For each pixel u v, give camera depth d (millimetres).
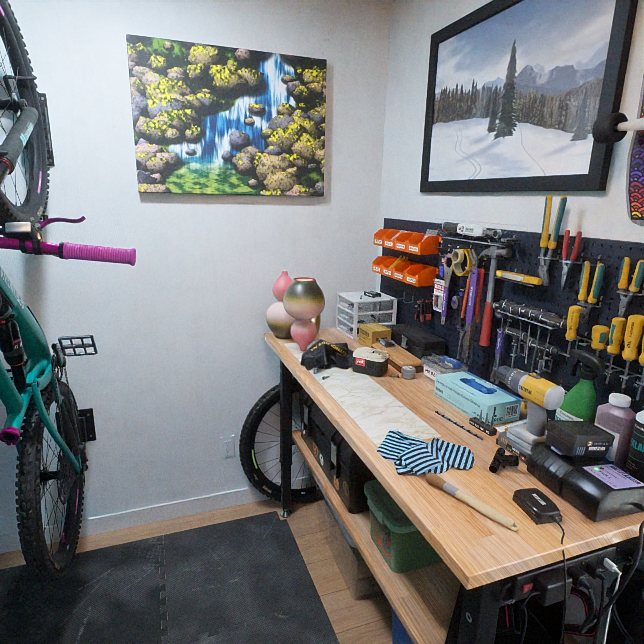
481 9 1513
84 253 902
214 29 1878
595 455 1016
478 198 1627
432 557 1460
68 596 1871
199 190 1978
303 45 2009
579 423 1060
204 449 2323
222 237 2094
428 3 1823
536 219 1390
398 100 2085
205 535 2224
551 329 1261
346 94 2125
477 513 940
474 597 886
